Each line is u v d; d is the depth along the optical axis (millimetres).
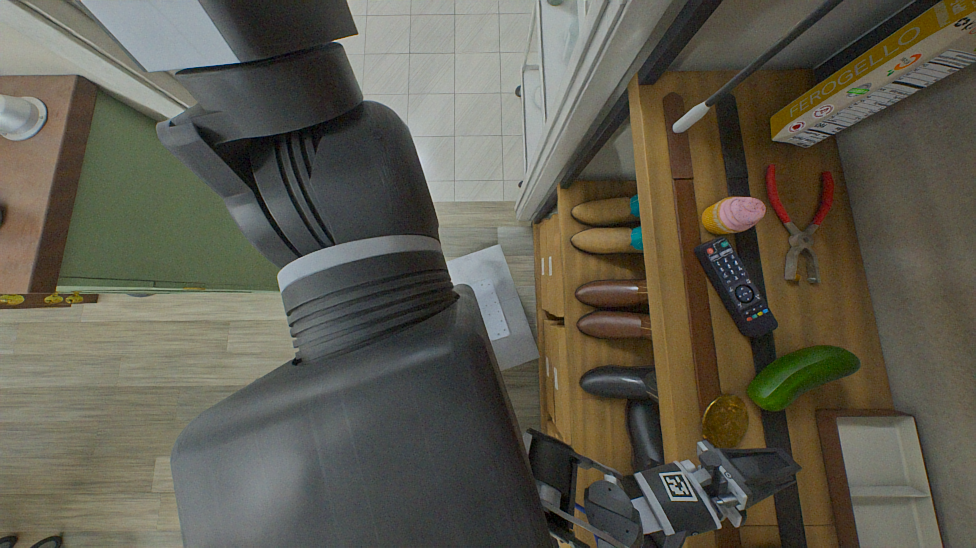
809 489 354
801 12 371
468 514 73
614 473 297
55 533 1174
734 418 360
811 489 354
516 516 73
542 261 1217
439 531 72
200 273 667
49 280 424
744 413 361
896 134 365
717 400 363
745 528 348
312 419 76
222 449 75
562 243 845
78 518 1182
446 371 78
